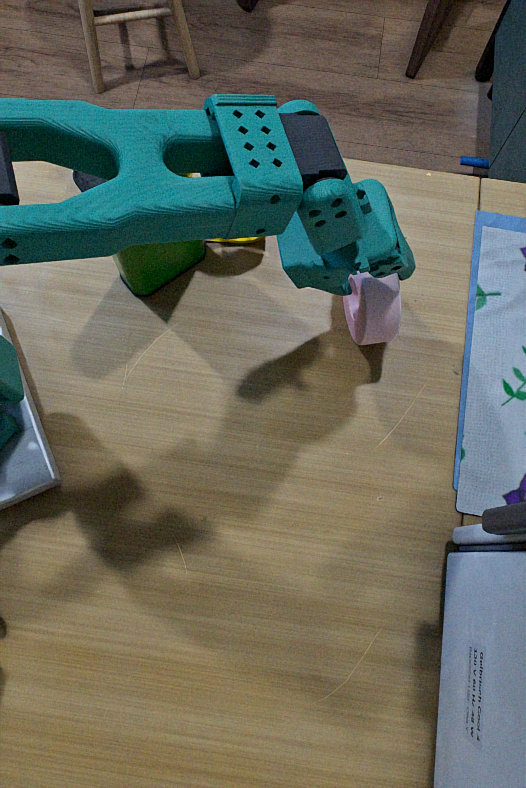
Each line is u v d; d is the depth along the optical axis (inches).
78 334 17.32
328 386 17.02
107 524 15.81
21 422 15.78
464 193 18.95
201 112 9.50
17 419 15.80
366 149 61.41
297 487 16.19
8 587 15.31
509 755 10.41
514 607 11.08
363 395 16.97
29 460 15.50
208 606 15.28
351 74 64.11
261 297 17.77
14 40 64.51
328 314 17.66
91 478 16.15
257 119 9.36
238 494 16.10
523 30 49.47
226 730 14.48
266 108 9.50
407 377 17.15
